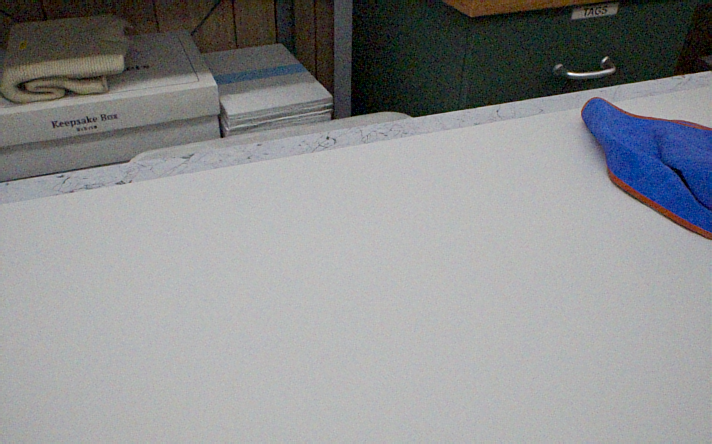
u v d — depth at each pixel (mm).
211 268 420
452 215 473
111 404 328
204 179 512
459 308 390
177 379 342
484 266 424
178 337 368
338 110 1234
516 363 354
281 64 1391
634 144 563
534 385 342
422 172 524
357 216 471
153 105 1127
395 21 1208
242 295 398
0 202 485
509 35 987
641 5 1051
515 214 475
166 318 381
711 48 2119
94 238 445
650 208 484
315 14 1540
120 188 499
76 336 368
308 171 524
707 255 437
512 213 476
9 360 352
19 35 1175
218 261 426
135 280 409
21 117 1055
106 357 355
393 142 567
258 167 528
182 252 433
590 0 963
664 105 638
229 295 398
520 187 507
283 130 1094
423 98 1163
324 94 1262
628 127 588
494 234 454
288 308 389
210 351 359
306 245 441
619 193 501
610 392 338
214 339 367
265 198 490
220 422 320
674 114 621
